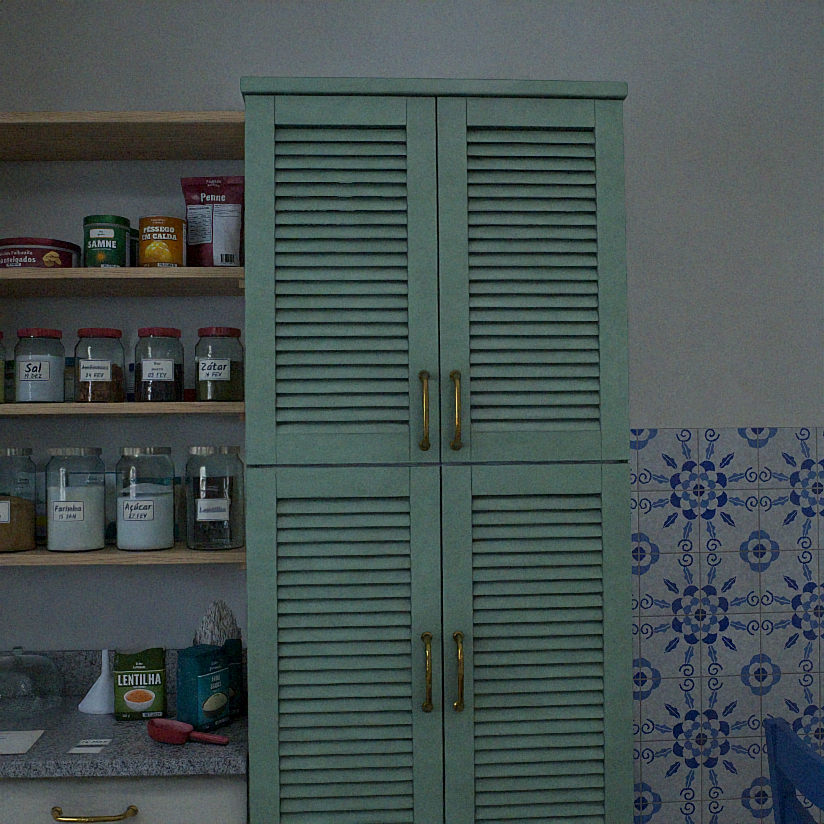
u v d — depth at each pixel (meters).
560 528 1.794
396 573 1.774
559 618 1.785
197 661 1.883
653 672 2.295
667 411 2.314
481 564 1.778
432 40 2.303
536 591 1.783
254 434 1.756
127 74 2.256
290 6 2.284
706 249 2.331
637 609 2.297
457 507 1.775
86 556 1.960
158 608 2.218
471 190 1.799
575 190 1.813
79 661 2.191
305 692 1.754
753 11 2.355
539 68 2.317
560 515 1.794
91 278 1.981
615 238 1.807
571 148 1.816
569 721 1.788
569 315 1.803
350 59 2.289
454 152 1.793
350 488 1.764
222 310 2.245
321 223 1.777
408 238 1.783
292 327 1.775
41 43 2.245
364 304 1.778
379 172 1.795
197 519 2.002
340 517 1.771
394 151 1.789
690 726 2.297
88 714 2.028
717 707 2.303
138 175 2.241
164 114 1.978
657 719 2.293
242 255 2.251
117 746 1.809
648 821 2.285
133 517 1.988
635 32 2.335
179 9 2.267
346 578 1.764
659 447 2.310
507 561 1.782
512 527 1.791
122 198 2.237
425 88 1.781
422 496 1.772
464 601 1.772
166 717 2.006
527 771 1.774
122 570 2.215
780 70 2.355
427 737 1.761
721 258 2.333
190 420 2.234
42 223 2.224
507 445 1.784
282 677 1.753
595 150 1.811
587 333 1.802
